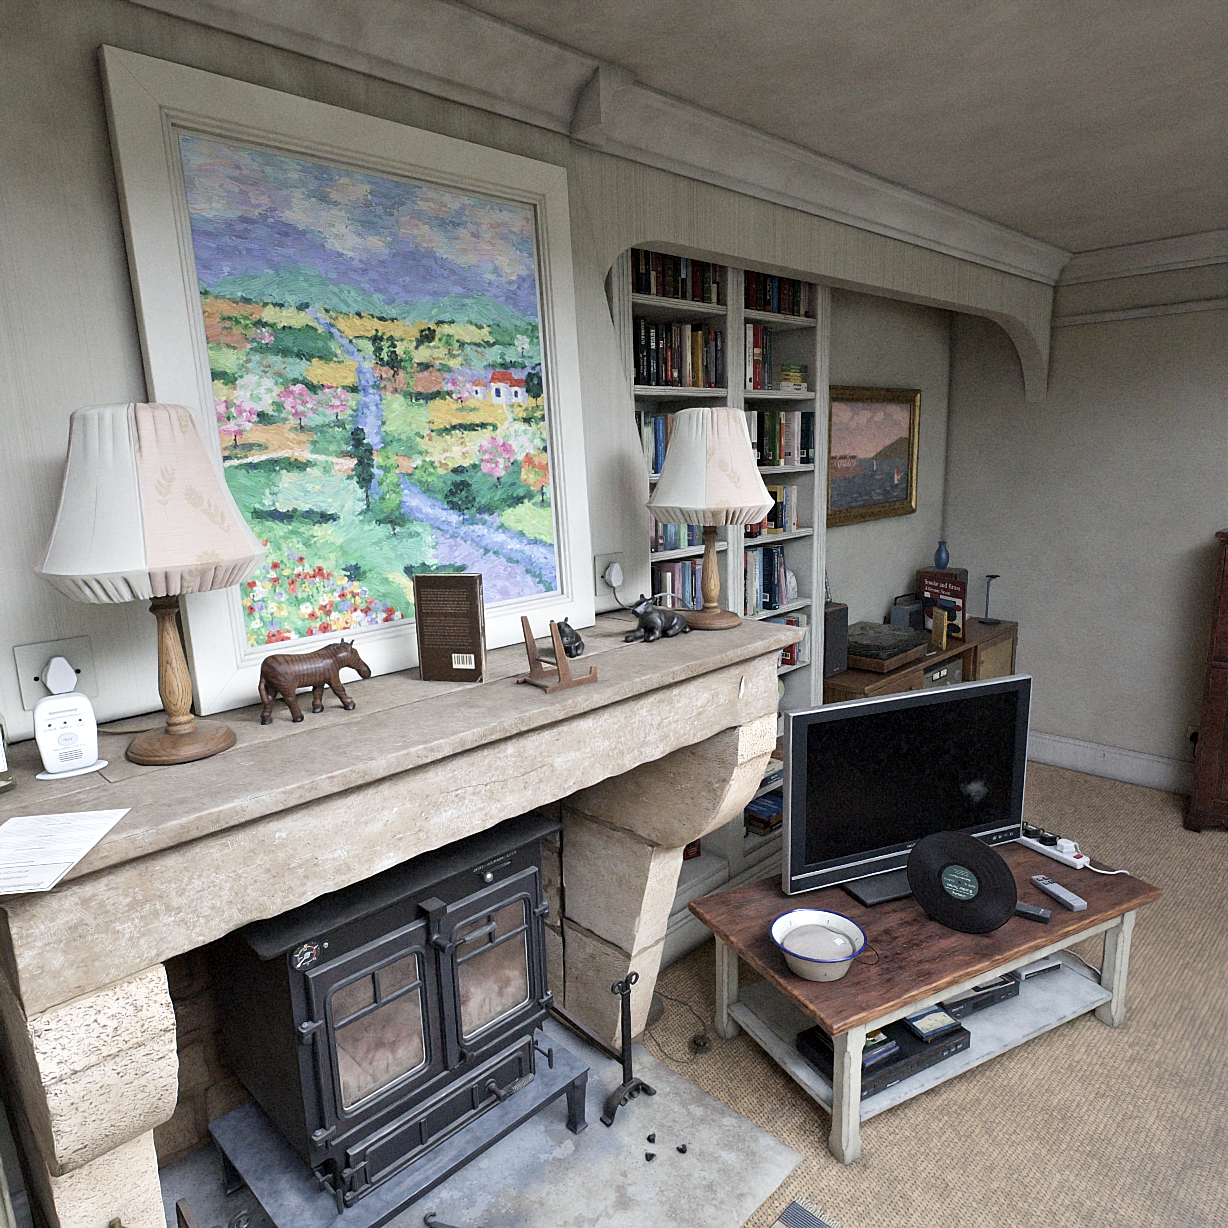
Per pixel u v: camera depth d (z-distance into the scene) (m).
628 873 2.403
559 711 1.553
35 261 1.341
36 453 1.373
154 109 1.395
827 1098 2.263
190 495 1.229
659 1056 2.607
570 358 2.064
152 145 1.397
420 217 1.774
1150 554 4.290
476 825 1.510
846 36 1.860
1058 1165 2.176
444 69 1.761
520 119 1.931
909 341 4.478
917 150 2.621
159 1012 1.163
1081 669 4.610
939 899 2.438
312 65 1.603
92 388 1.416
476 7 1.689
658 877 2.388
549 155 2.013
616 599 2.321
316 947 1.748
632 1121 2.336
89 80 1.361
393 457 1.775
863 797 2.606
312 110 1.577
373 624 1.774
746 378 3.040
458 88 1.808
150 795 1.183
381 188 1.708
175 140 1.440
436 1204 2.099
